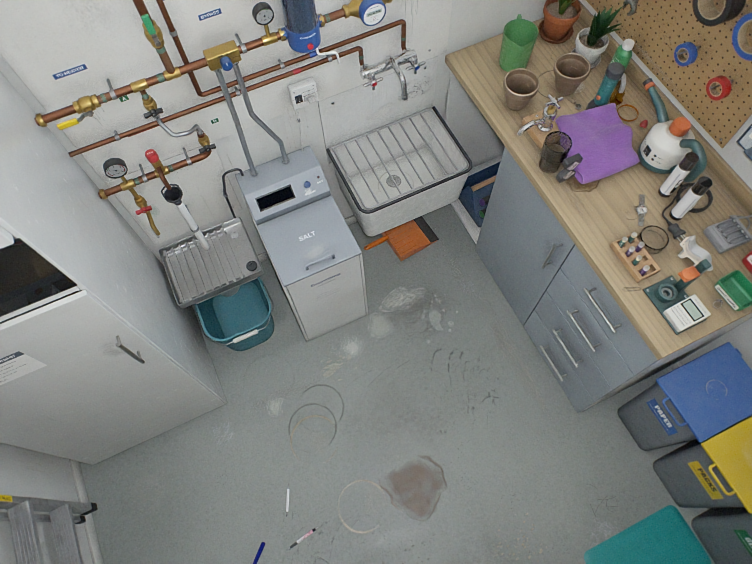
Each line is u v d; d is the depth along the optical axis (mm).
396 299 2546
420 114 2178
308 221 2014
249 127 1863
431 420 2318
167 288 2153
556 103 1685
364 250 2654
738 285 1578
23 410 1574
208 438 2312
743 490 1736
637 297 1577
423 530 2147
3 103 1251
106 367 1576
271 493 2217
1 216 988
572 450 2253
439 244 2656
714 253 1627
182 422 2245
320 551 2127
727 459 1774
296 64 1726
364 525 2160
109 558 2137
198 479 2246
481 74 1933
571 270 1796
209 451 2290
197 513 2194
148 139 1717
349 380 2397
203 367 2173
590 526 2137
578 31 2003
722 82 1514
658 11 1678
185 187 1970
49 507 1832
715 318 1545
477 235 2550
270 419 2337
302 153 2030
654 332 1533
